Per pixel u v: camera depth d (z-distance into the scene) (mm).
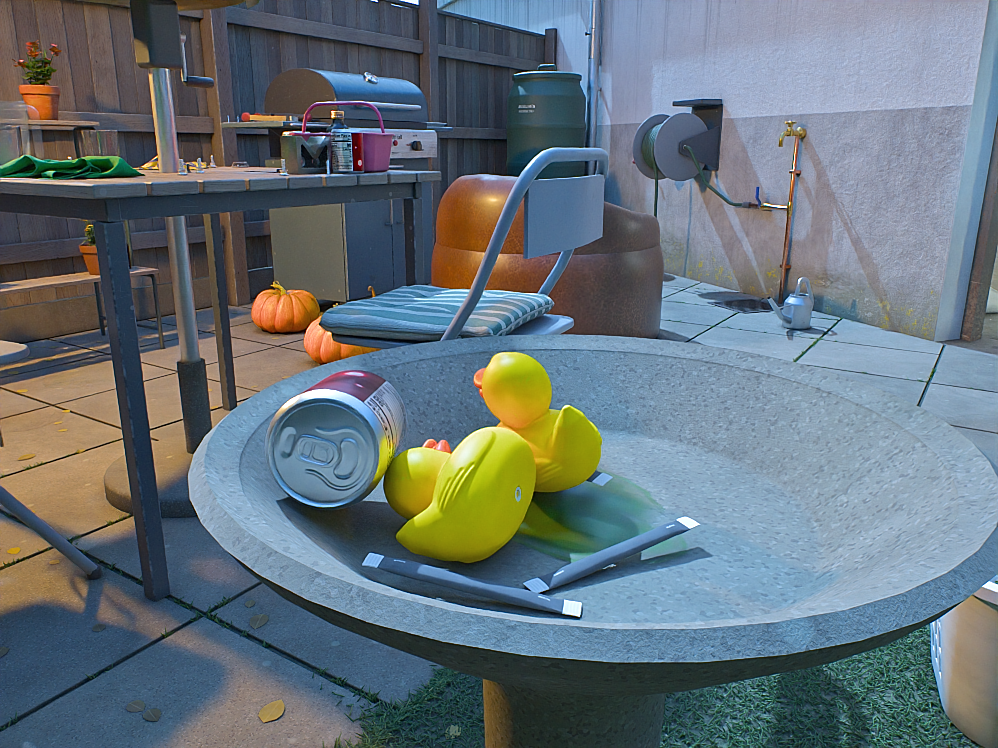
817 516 472
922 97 3239
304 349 3144
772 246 4160
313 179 1507
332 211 3494
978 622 994
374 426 412
